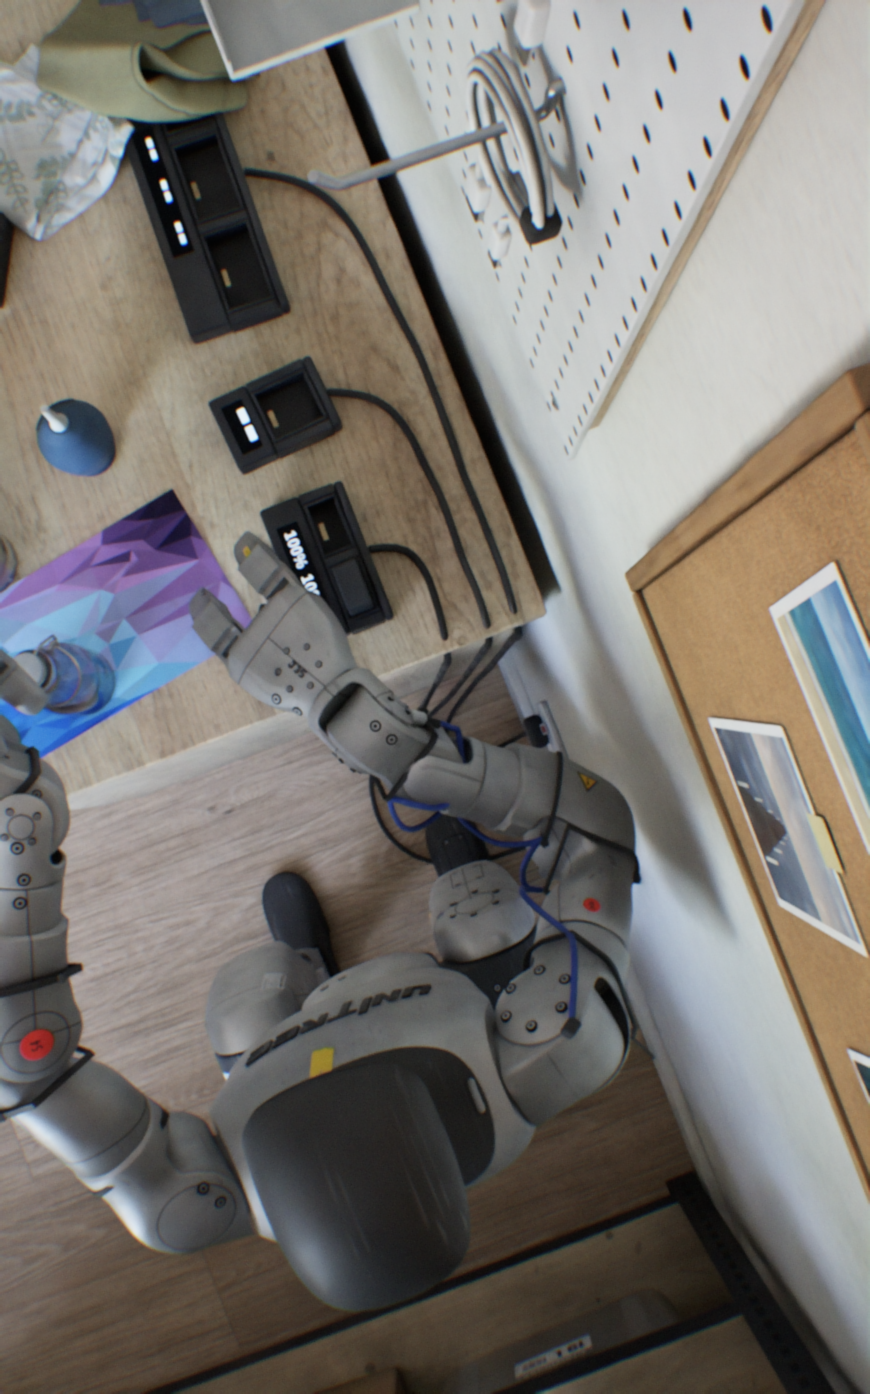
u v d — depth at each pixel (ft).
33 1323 7.113
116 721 4.295
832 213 1.397
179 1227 3.406
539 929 3.740
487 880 5.085
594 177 1.852
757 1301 5.439
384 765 3.714
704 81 1.344
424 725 3.813
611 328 2.078
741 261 1.703
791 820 2.295
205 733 4.294
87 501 4.310
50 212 4.299
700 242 1.823
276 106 4.337
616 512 3.041
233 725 4.294
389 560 4.306
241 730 4.299
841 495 1.525
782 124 1.431
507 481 4.594
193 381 4.318
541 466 3.797
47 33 4.342
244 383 4.318
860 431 1.364
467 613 4.302
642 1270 6.795
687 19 1.323
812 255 1.487
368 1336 6.787
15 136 4.307
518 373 3.586
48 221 4.291
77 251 4.327
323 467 4.312
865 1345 4.079
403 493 4.310
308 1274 2.870
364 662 4.299
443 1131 2.972
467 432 4.314
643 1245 6.798
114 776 4.291
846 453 1.464
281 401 4.290
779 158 1.472
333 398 4.317
